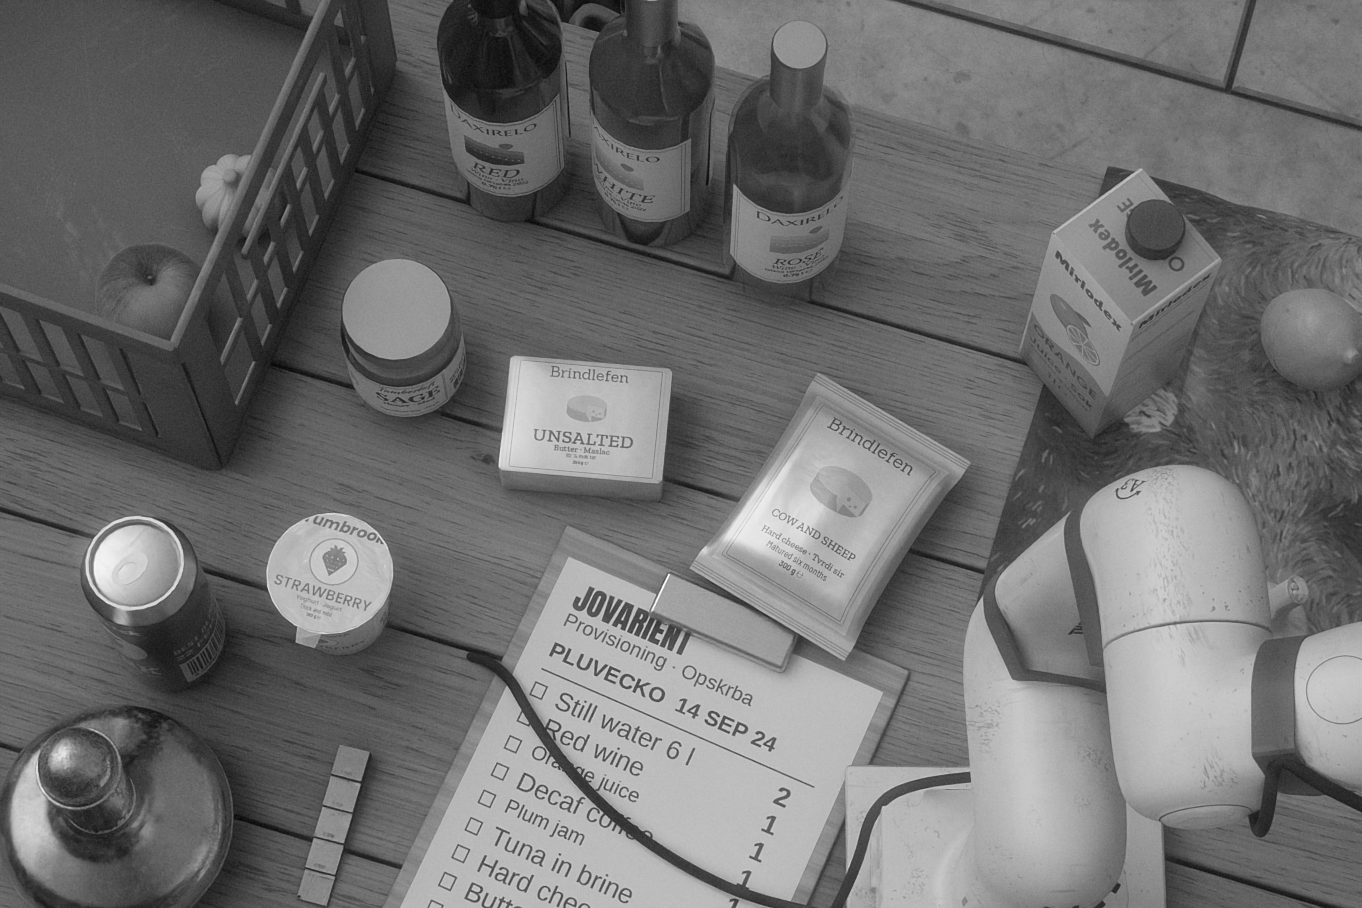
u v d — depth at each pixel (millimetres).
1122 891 1936
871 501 2064
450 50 1977
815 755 2051
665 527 2101
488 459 2114
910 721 2063
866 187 2174
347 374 2131
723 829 2036
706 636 2063
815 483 2067
